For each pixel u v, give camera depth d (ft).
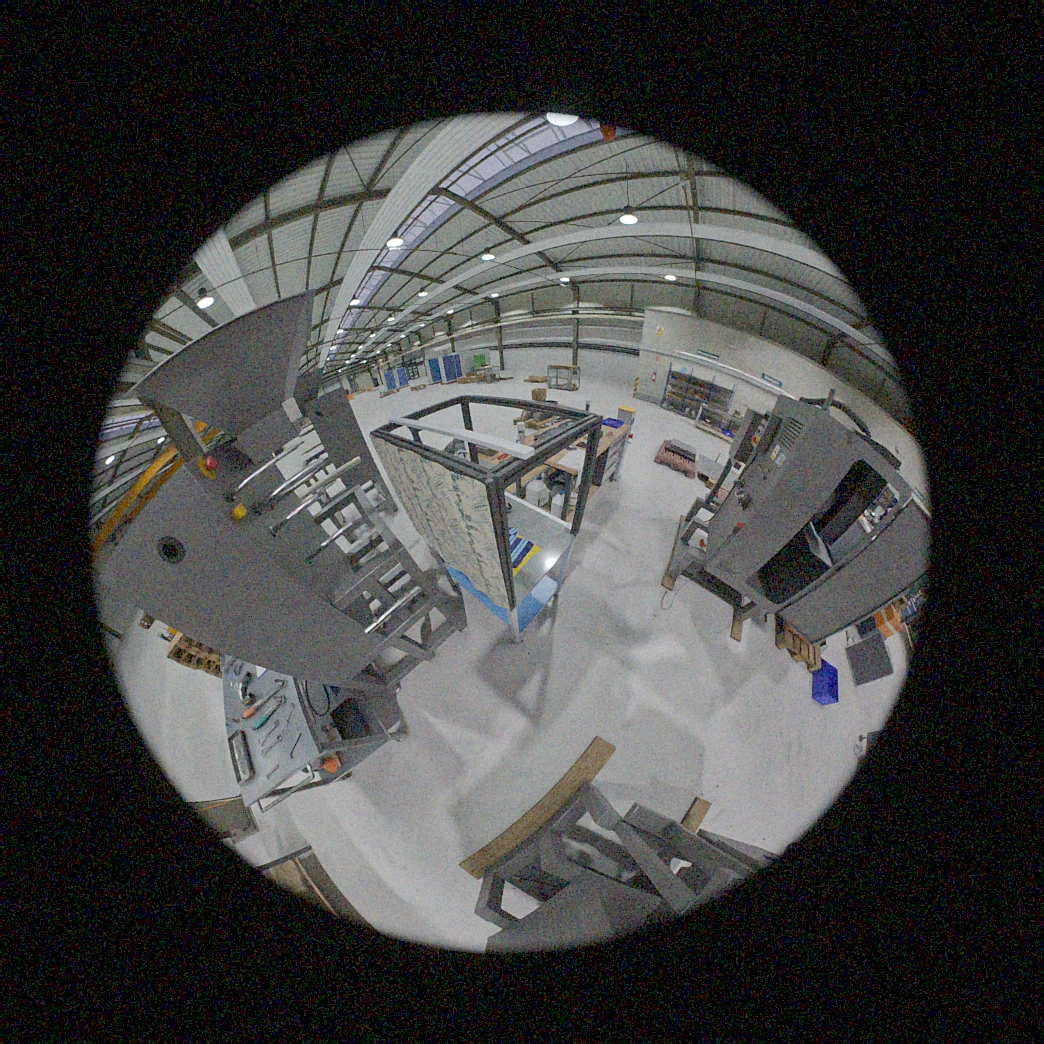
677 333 14.118
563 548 3.626
